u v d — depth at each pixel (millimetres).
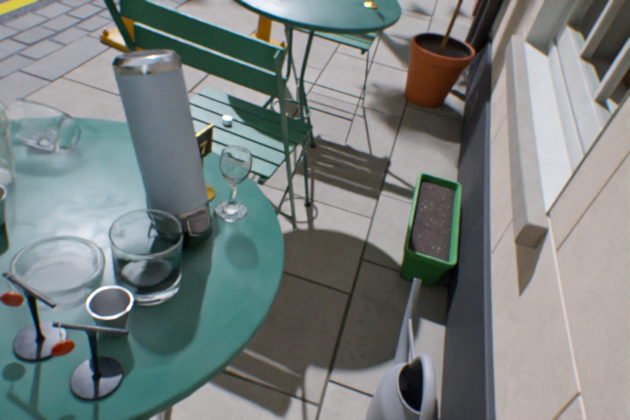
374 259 1839
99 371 559
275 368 1436
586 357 793
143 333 616
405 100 2870
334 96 2762
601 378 740
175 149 655
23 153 828
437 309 1711
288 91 2712
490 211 1626
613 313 759
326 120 2549
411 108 2807
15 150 830
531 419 908
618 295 761
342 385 1437
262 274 718
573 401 801
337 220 1971
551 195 1185
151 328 622
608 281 799
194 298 666
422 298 1736
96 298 592
